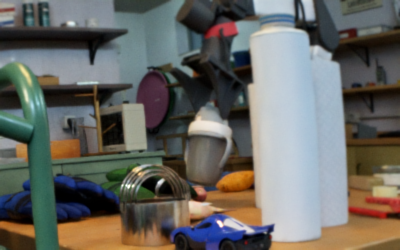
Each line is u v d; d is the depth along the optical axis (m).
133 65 5.242
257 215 0.868
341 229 0.666
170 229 0.654
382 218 0.726
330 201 0.692
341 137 0.690
